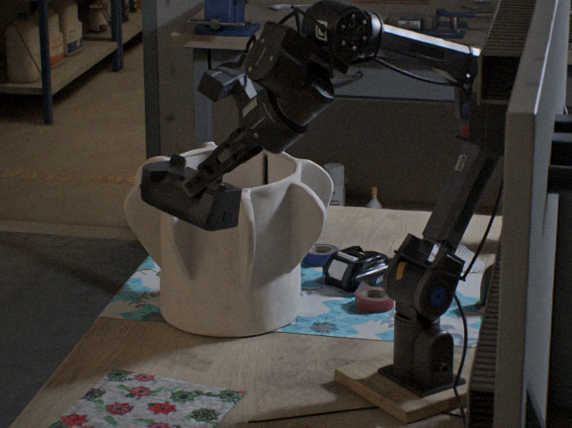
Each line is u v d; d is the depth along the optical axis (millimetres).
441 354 2065
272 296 2296
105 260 5222
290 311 2336
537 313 1326
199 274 2271
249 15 4551
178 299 2305
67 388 2130
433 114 4960
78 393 2115
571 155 1451
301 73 1851
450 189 2080
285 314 2325
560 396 2054
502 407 1090
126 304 2415
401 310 2088
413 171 5029
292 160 2359
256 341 2282
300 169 2320
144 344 2272
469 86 1864
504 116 1742
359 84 4310
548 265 1630
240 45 4289
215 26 4200
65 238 5431
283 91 1855
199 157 2418
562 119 1522
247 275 2245
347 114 5018
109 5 8074
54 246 5354
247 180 2440
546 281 1582
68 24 7372
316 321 2351
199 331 2298
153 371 2183
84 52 7500
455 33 4241
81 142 6578
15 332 4640
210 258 2258
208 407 2064
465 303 2418
